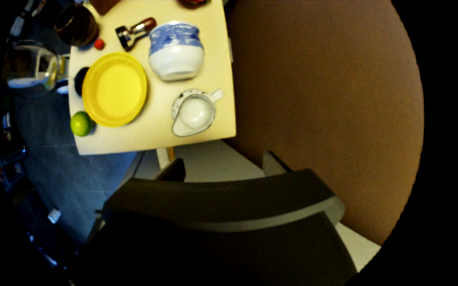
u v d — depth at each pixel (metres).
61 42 0.680
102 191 1.039
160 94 0.268
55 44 0.642
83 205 0.947
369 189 0.109
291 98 0.401
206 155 0.771
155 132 0.274
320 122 0.296
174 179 0.093
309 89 0.322
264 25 0.441
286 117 0.436
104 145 0.242
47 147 0.748
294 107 0.393
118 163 1.083
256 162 0.657
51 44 0.609
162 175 0.082
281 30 0.367
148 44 0.245
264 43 0.474
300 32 0.295
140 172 0.586
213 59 0.290
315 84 0.297
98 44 0.191
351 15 0.109
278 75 0.443
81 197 0.941
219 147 0.881
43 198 0.621
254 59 0.566
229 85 0.309
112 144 0.248
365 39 0.103
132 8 0.216
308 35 0.271
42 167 0.691
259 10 0.435
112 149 0.249
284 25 0.345
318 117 0.302
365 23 0.081
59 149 0.829
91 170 0.990
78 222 0.893
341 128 0.227
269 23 0.410
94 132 0.231
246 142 0.746
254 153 0.672
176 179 0.097
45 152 0.731
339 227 0.133
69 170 0.886
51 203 0.700
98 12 0.168
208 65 0.289
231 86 0.310
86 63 0.205
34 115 0.625
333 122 0.252
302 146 0.369
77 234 0.852
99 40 0.189
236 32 0.662
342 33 0.162
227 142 1.030
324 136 0.283
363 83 0.148
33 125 0.621
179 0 0.245
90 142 0.229
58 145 0.823
